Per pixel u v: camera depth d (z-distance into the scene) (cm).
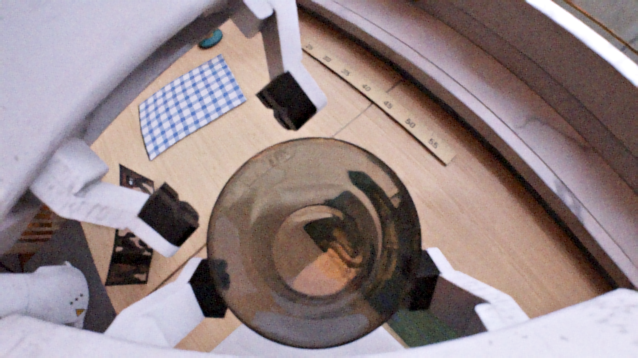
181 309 7.1
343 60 44.8
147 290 33.4
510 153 32.3
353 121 40.2
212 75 45.9
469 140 37.7
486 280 30.4
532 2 25.5
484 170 35.8
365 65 44.0
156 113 44.2
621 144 25.7
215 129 41.9
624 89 21.4
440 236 33.2
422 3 41.2
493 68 36.5
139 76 7.0
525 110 33.4
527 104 33.7
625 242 24.7
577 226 27.6
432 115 39.6
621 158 26.6
